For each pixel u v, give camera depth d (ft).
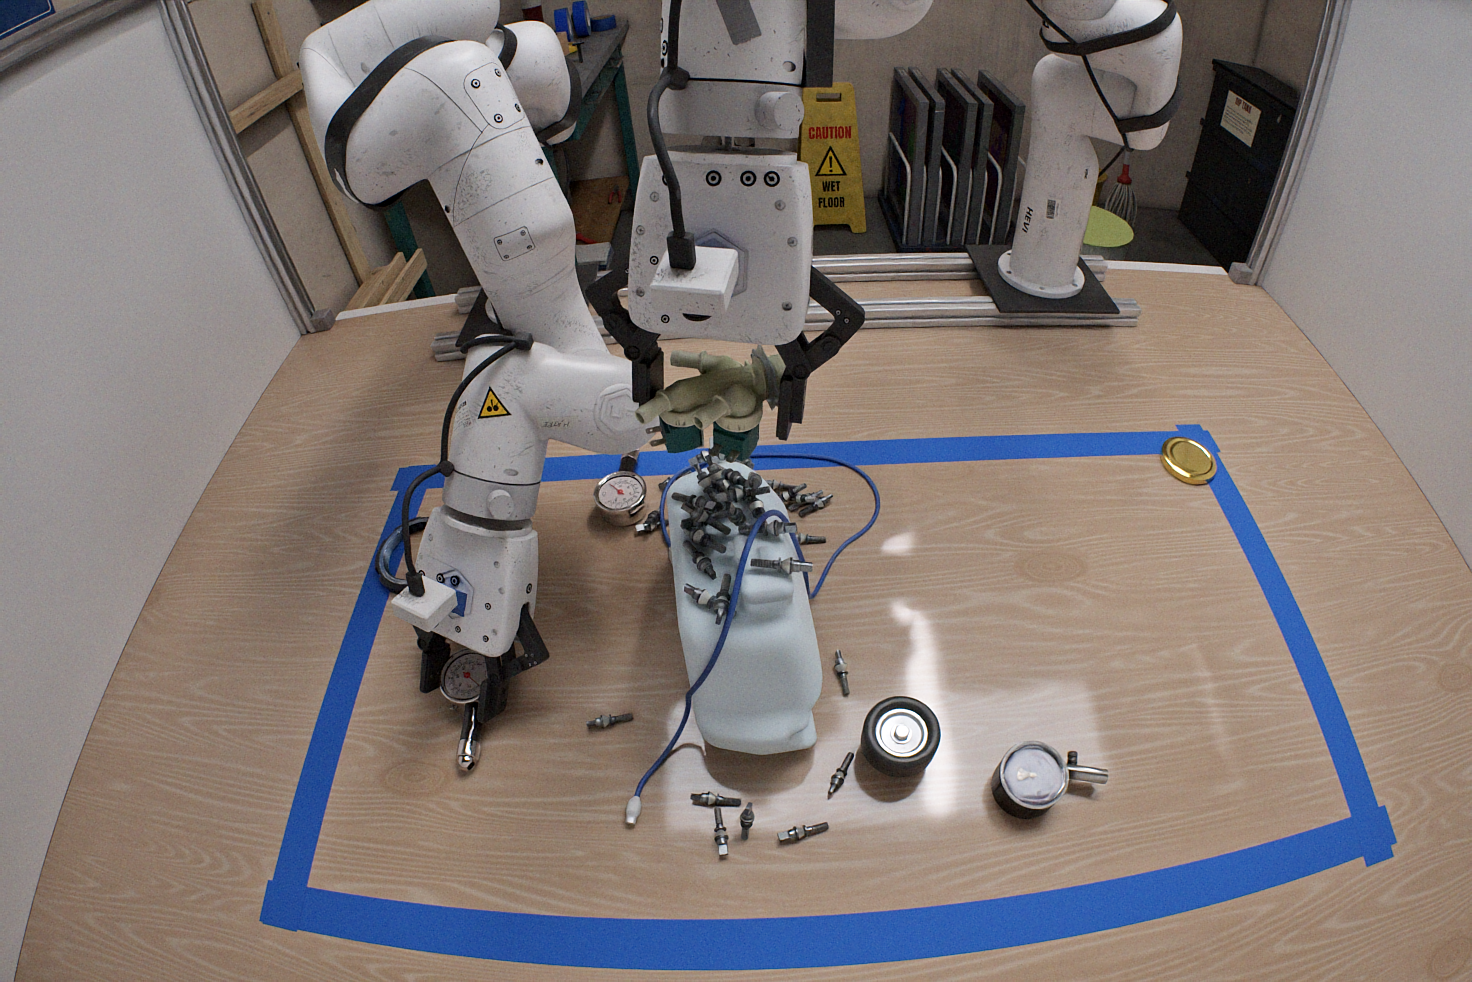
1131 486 2.264
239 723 1.917
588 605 2.139
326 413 2.925
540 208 1.489
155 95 2.142
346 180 1.359
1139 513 2.183
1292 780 1.513
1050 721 1.752
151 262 2.285
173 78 2.226
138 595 2.238
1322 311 2.640
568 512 2.398
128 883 1.543
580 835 1.669
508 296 1.738
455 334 3.043
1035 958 1.360
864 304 2.930
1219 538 2.078
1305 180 2.572
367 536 2.404
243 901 1.539
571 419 1.650
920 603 2.044
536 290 1.781
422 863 1.628
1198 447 2.315
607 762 1.799
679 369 2.868
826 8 0.965
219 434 2.780
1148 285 3.107
